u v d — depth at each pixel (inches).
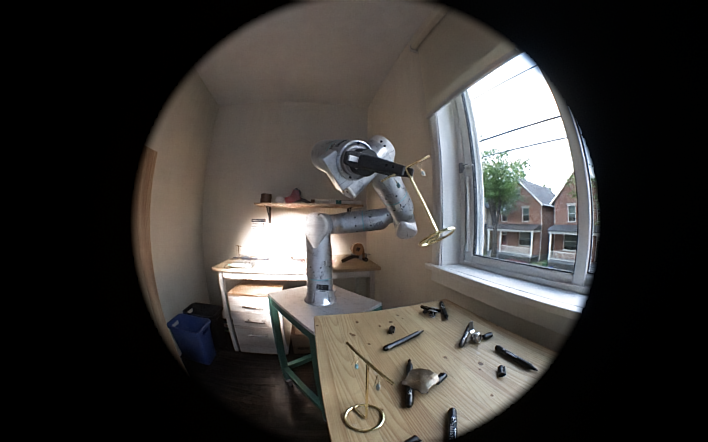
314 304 32.02
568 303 10.53
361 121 79.82
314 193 75.18
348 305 32.91
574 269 13.00
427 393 9.42
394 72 50.32
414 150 42.32
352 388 10.40
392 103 53.36
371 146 21.84
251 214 68.55
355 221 35.10
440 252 33.26
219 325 47.34
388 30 34.97
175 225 43.36
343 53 45.17
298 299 34.25
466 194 32.12
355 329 19.20
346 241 78.85
